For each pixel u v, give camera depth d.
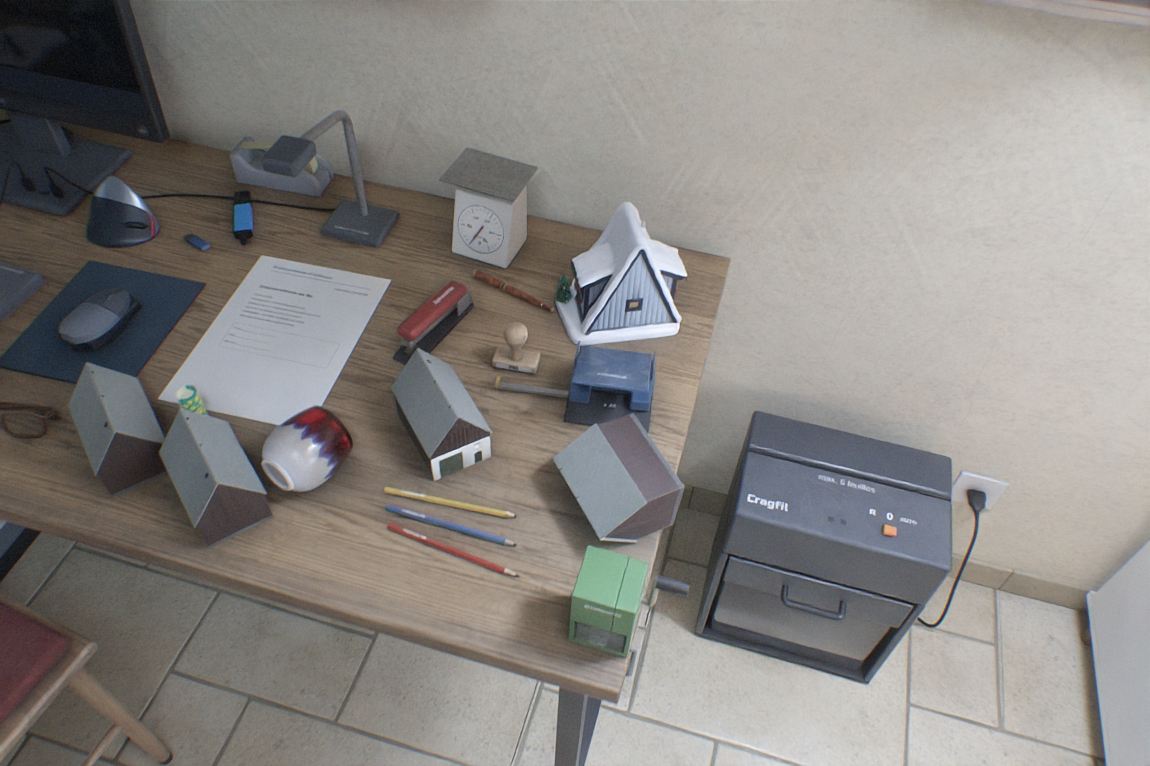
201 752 1.556
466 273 1.324
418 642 0.960
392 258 1.340
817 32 1.105
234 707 1.610
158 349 1.198
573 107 1.284
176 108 1.506
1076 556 1.696
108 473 1.011
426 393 1.050
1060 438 1.487
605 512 0.986
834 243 1.328
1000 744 1.620
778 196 1.296
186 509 0.971
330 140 1.461
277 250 1.342
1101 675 1.600
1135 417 1.409
